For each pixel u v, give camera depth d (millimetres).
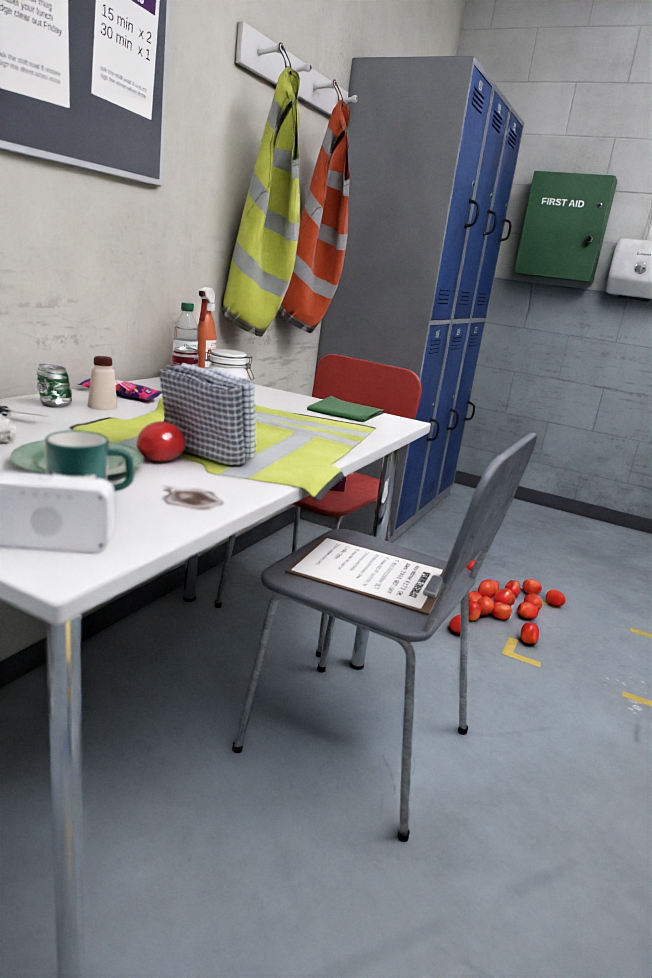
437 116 2226
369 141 2353
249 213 1869
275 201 1921
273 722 1604
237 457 1107
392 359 2517
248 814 1328
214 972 1024
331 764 1492
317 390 2187
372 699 1738
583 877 1277
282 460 1192
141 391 1503
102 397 1383
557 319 3248
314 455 1247
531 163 3129
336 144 2096
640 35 2807
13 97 1225
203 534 848
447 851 1300
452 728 1664
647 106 2859
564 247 3018
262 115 1942
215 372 1107
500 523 1421
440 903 1188
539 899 1219
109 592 708
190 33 1603
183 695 1659
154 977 1005
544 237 3046
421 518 3092
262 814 1332
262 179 1835
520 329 3341
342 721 1639
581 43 2914
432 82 2206
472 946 1116
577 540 3067
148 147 1556
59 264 1440
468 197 2454
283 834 1292
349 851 1272
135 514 880
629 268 2909
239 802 1355
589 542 3061
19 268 1354
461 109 2186
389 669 1880
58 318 1476
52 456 827
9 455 1044
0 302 1335
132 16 1415
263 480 1075
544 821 1404
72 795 823
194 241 1819
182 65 1608
